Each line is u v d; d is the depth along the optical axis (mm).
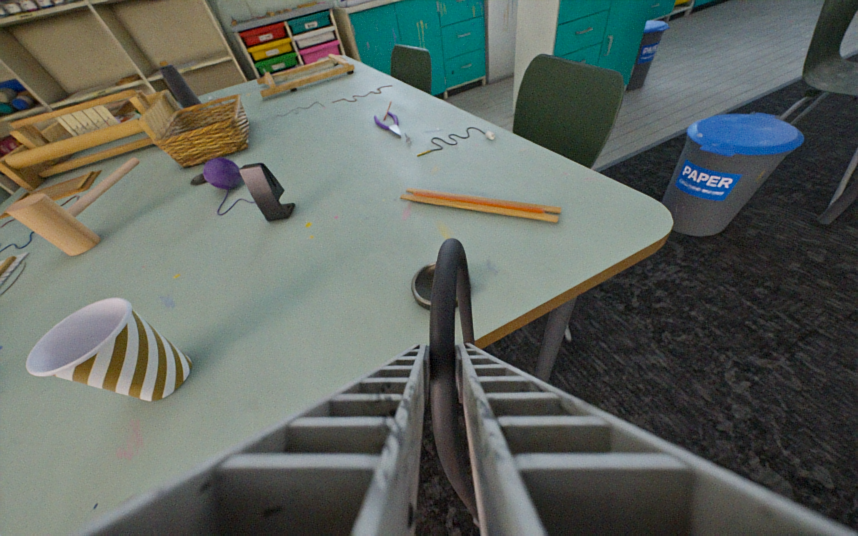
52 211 508
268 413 282
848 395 773
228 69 2423
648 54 2123
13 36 1882
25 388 351
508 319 310
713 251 1150
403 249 412
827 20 1071
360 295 366
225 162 603
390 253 411
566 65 643
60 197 763
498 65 2870
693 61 2498
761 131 977
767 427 755
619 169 1616
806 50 2282
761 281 1031
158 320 394
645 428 795
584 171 470
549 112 706
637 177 1543
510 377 58
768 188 1335
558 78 665
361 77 1135
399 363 76
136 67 1957
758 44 2523
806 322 914
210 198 623
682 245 1194
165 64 1067
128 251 529
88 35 2015
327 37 2231
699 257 1141
